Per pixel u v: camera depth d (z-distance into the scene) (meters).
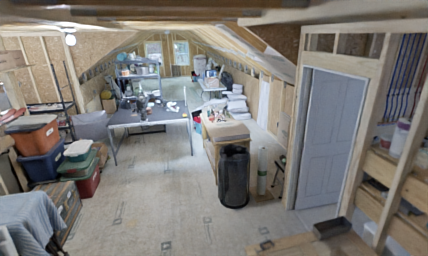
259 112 5.994
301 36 2.424
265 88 5.579
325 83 2.516
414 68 2.943
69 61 5.085
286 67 3.036
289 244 1.797
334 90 2.577
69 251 2.616
